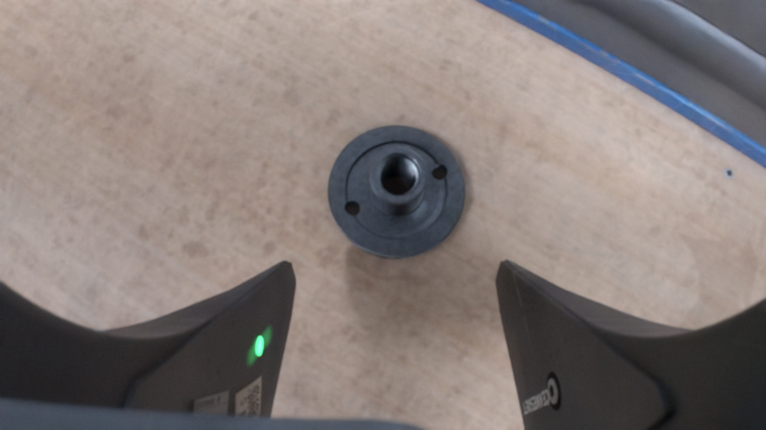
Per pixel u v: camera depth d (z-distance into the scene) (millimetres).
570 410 94
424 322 177
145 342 68
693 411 55
